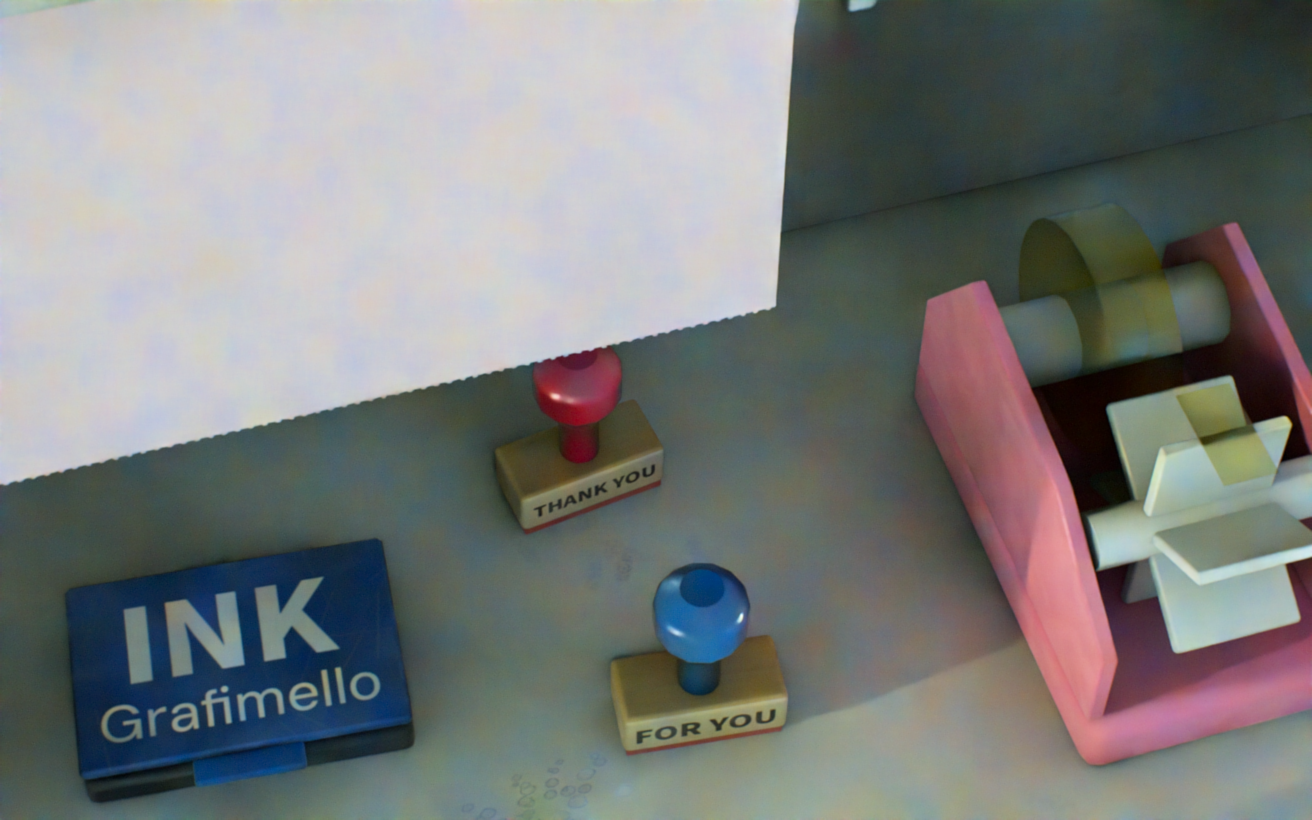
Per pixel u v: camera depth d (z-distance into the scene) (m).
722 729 0.701
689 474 0.764
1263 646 0.701
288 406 0.591
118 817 0.694
